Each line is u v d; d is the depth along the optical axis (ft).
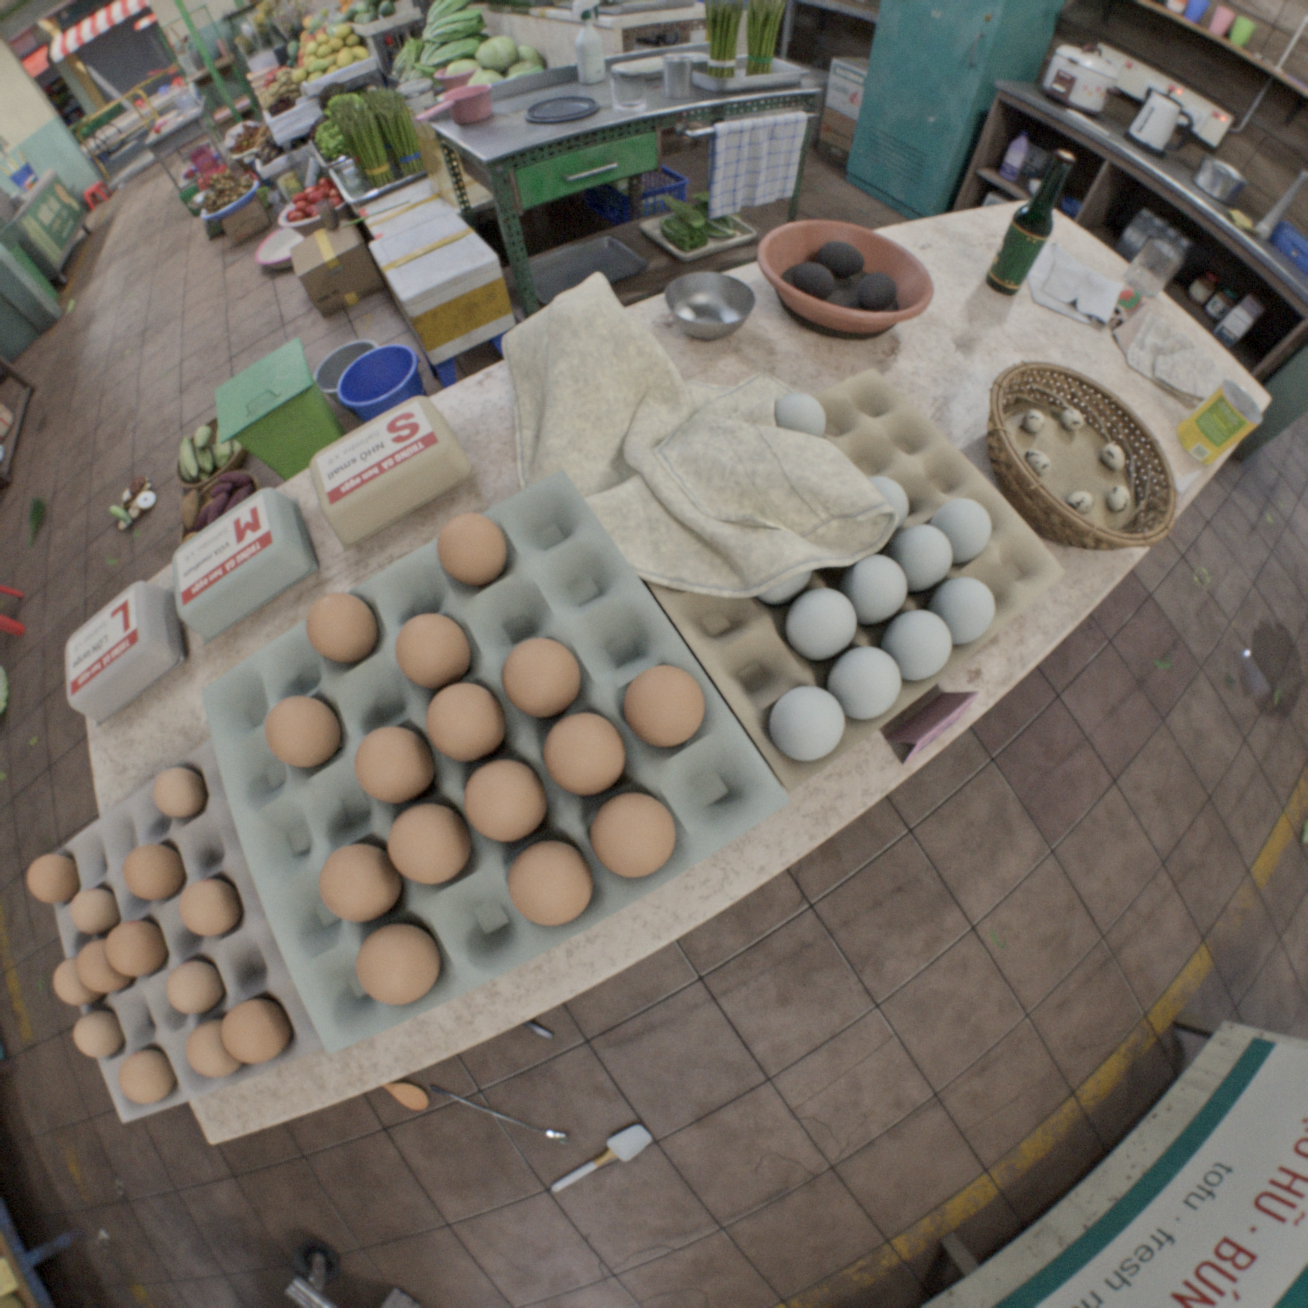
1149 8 2.467
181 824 1.090
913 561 1.112
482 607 1.059
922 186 6.025
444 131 3.379
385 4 5.320
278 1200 2.687
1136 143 3.453
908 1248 2.462
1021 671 1.421
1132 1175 1.898
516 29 4.626
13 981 3.218
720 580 1.213
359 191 5.182
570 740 0.829
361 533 1.577
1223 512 4.620
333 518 1.478
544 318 1.516
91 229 10.913
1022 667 1.425
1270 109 2.195
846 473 1.122
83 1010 0.885
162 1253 2.268
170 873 0.999
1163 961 3.080
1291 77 1.688
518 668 0.876
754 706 1.128
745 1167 2.878
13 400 6.767
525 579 1.062
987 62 3.932
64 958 3.382
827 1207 2.692
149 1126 2.826
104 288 8.331
